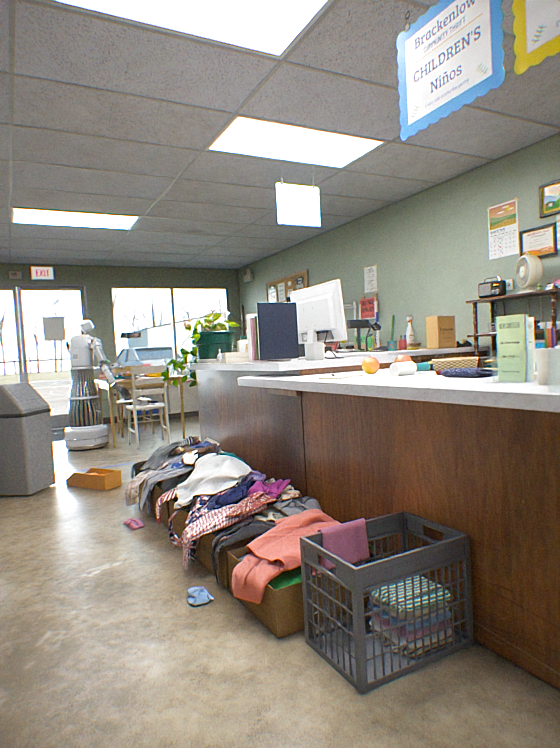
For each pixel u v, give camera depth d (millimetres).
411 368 2098
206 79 2731
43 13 2147
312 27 2337
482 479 1592
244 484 2460
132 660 1672
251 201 4984
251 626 1838
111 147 3536
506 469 1511
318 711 1388
